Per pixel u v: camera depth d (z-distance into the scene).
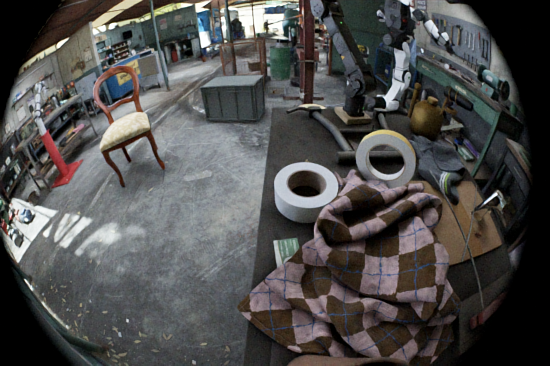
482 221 0.266
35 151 2.283
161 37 6.204
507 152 0.676
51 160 1.652
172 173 1.629
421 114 0.472
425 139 0.455
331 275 0.252
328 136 0.526
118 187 1.549
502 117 0.660
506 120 0.653
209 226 1.228
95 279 0.914
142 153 1.912
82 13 1.891
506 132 0.741
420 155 0.432
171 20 5.734
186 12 5.556
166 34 6.135
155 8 5.081
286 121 0.596
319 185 0.374
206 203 1.368
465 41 1.085
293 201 0.321
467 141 1.395
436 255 0.175
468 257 0.224
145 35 6.057
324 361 0.082
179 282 0.958
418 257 0.194
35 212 1.330
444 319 0.145
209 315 0.831
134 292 0.891
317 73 3.589
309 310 0.212
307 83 1.892
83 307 0.744
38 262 0.882
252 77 2.067
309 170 0.372
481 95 0.814
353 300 0.221
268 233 0.328
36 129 1.256
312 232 0.323
